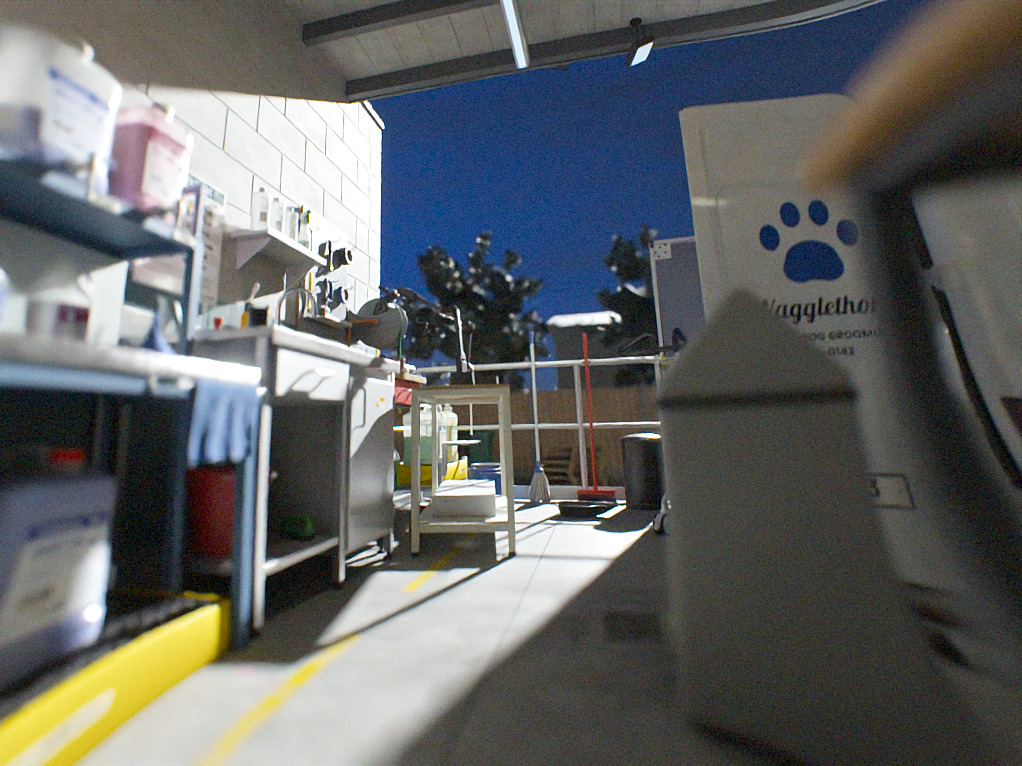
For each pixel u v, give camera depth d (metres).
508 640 1.400
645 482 3.524
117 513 1.617
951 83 0.421
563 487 4.032
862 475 0.944
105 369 1.037
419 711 1.037
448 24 3.160
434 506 2.531
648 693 1.088
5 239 1.370
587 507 3.250
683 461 1.062
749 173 2.237
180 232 1.571
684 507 1.045
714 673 0.969
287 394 1.634
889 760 0.891
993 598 0.447
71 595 1.094
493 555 2.370
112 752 1.007
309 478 2.025
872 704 0.899
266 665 1.249
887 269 0.503
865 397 1.975
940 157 0.457
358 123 3.828
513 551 2.345
